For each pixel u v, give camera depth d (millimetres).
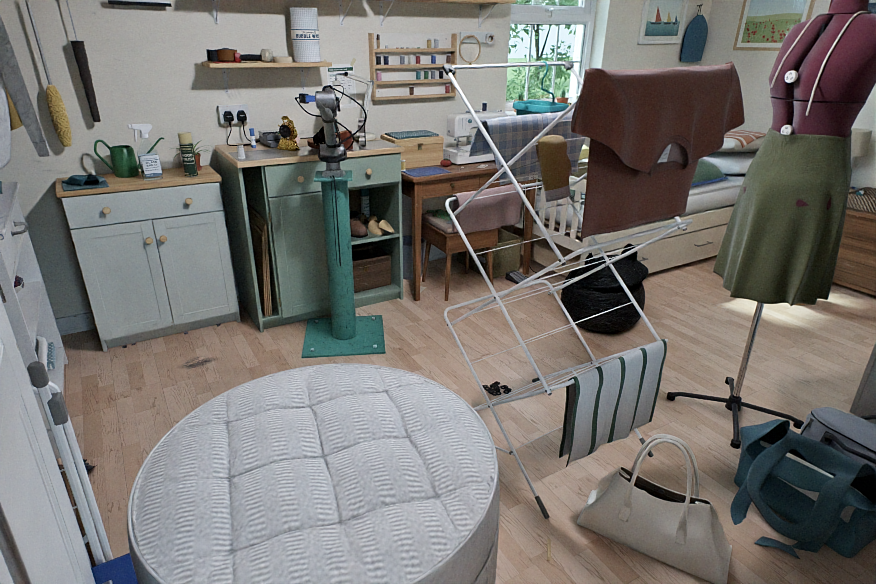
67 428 914
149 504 1300
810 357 2815
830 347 2907
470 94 3677
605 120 1331
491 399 2466
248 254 2850
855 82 1724
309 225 2902
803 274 1947
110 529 1823
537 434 2253
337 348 2833
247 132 3074
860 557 1753
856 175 3857
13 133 2588
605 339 2961
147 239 2681
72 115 2669
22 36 2488
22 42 2495
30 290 2438
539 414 2371
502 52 3685
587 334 3009
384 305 3314
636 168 1438
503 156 1763
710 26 4505
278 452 1444
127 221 2641
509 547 1760
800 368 2722
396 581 1130
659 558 1717
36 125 2357
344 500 1311
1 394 665
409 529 1223
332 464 1419
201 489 1331
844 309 3308
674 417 2363
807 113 1793
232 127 3028
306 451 1466
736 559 1734
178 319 2917
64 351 2694
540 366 2714
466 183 3250
